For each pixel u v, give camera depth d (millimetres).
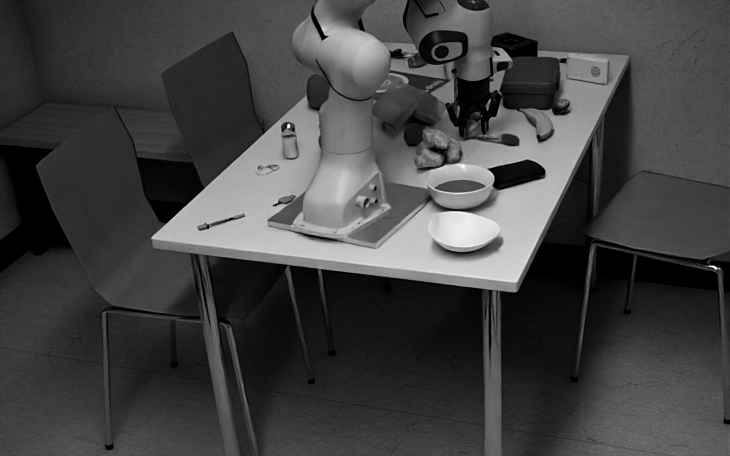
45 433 3059
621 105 3270
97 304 3632
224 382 2621
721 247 2747
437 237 2259
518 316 3420
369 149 2324
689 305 3415
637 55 3176
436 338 3343
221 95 3289
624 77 3222
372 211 2371
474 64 2532
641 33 3139
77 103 3919
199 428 3036
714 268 2729
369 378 3188
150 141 3577
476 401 3065
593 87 2970
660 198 3022
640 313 3393
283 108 3653
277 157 2704
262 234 2367
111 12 3675
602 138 3239
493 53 2578
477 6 2451
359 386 3158
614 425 2940
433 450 2897
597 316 3393
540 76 2849
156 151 3509
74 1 3700
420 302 3523
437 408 3049
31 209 3858
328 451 2919
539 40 3247
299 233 2361
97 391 3214
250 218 2434
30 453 2987
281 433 2996
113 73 3801
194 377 3245
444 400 3078
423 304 3512
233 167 2669
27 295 3709
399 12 3344
